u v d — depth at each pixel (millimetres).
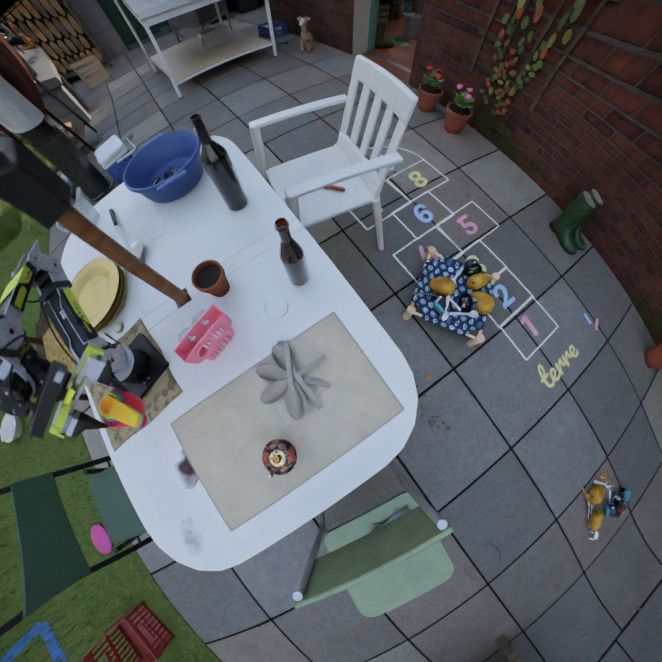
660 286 1120
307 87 1892
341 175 827
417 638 1017
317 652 1009
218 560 523
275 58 2090
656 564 1007
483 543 1128
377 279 1444
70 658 950
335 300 656
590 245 1496
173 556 522
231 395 606
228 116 1822
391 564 417
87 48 2338
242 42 1935
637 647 923
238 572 1118
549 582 1046
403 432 583
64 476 1210
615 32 738
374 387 605
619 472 1162
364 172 839
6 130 1237
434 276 1352
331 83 1900
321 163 1127
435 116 1773
